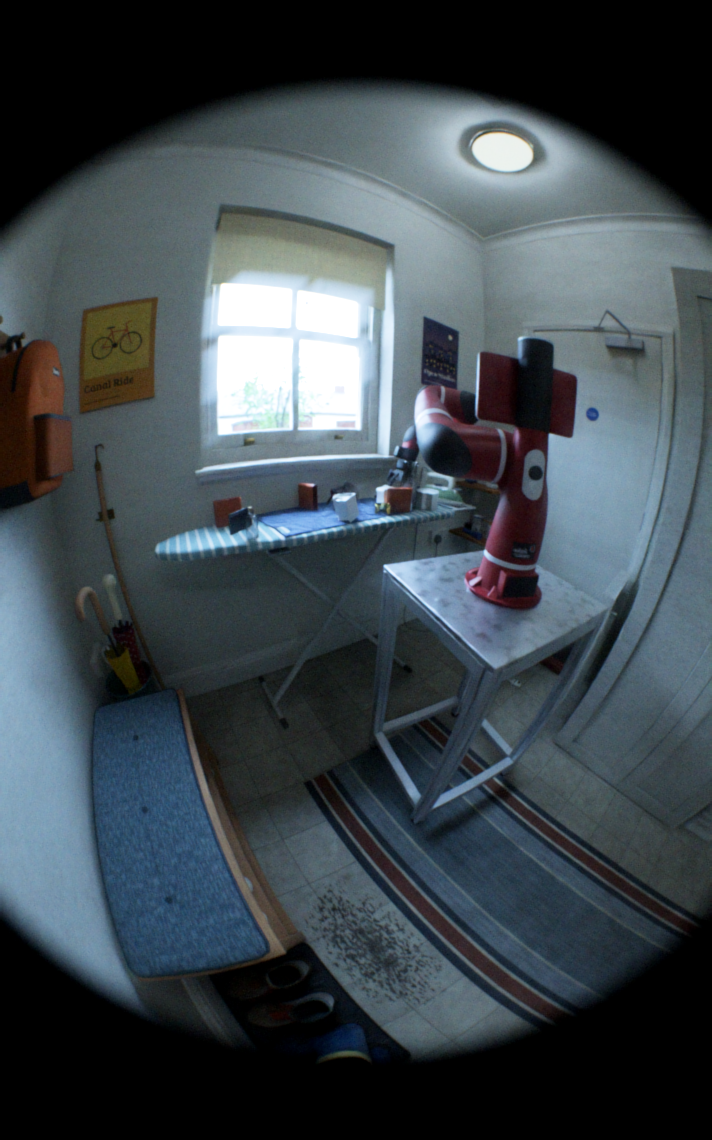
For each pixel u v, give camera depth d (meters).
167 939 0.182
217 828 0.475
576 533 1.402
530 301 1.107
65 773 0.407
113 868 0.280
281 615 1.514
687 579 0.580
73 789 0.403
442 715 1.350
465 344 1.431
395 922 0.502
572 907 0.400
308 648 1.356
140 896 0.249
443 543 1.995
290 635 1.595
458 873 0.650
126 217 0.324
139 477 0.904
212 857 0.391
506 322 1.303
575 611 0.614
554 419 0.539
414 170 0.516
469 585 0.705
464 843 0.757
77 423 0.675
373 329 1.233
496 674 0.471
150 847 0.366
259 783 0.988
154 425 0.859
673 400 0.710
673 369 0.641
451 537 2.020
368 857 0.734
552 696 0.787
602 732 0.894
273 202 0.576
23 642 0.437
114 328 0.592
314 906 0.553
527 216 0.674
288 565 1.173
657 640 0.693
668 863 0.349
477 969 0.290
